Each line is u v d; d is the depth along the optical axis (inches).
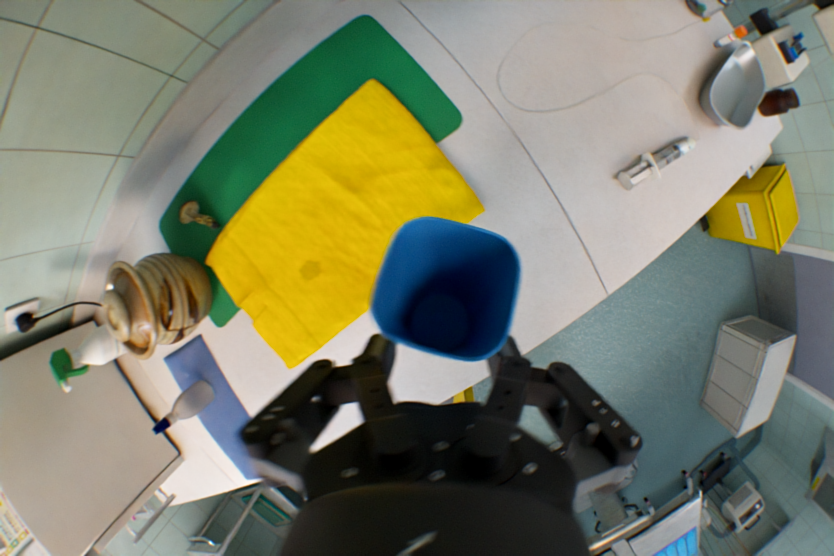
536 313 13.92
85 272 12.42
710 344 49.41
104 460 10.83
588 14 10.41
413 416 3.79
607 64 11.04
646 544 20.85
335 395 4.88
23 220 5.15
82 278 12.57
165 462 16.02
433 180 12.30
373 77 11.98
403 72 11.87
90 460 9.63
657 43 10.27
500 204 13.00
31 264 6.95
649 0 9.49
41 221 6.52
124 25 4.30
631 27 10.26
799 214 24.62
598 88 11.41
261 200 12.94
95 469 9.61
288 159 12.72
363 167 12.57
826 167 14.50
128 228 13.99
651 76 10.86
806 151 17.67
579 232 13.00
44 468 5.35
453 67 11.76
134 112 8.35
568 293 13.62
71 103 4.65
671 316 48.76
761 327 40.08
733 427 38.33
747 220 31.55
